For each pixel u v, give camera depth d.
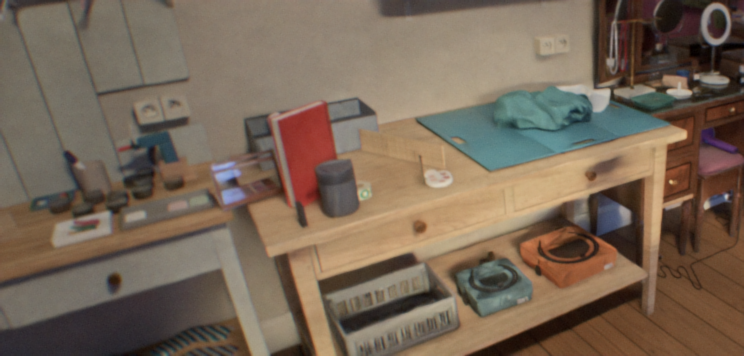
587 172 1.831
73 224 1.298
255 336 1.563
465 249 2.340
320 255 1.390
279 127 1.318
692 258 2.688
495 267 2.098
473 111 2.097
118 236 1.272
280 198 1.469
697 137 2.446
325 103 1.435
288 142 1.350
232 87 1.674
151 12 1.463
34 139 1.388
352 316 1.898
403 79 2.006
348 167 1.354
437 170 1.643
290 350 2.052
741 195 2.827
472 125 1.959
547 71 2.365
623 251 2.735
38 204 1.404
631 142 1.863
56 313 1.231
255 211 1.401
